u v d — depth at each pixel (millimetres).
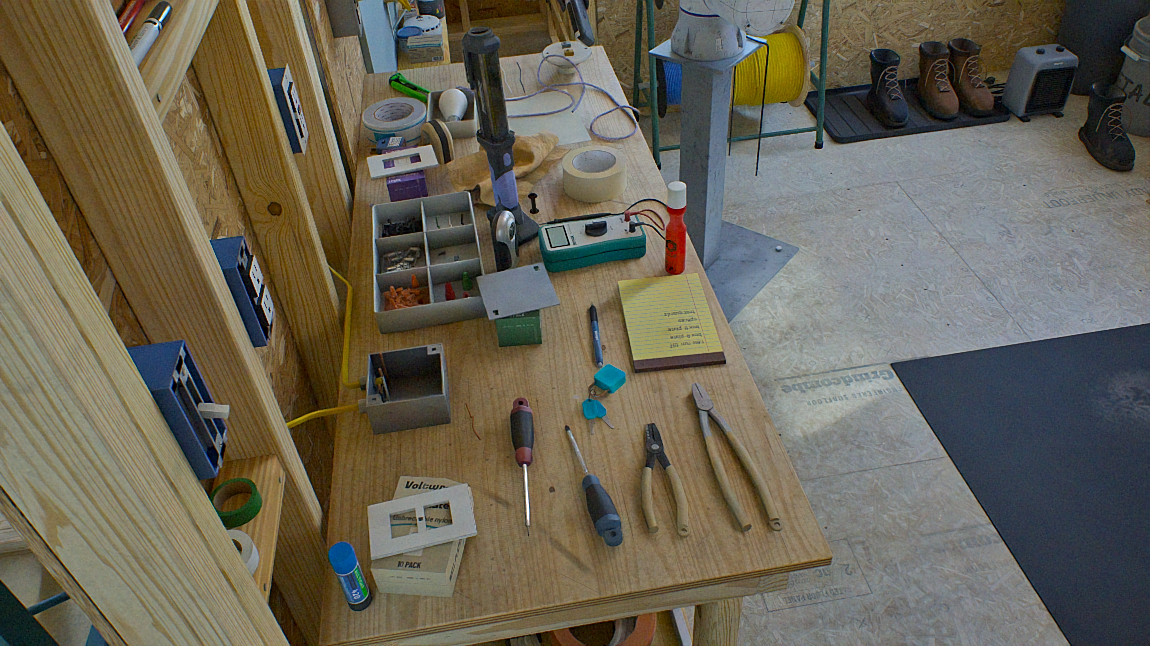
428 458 1081
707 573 932
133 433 569
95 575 611
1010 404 2216
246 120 1094
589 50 1900
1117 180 2978
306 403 1358
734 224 2891
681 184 1246
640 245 1358
